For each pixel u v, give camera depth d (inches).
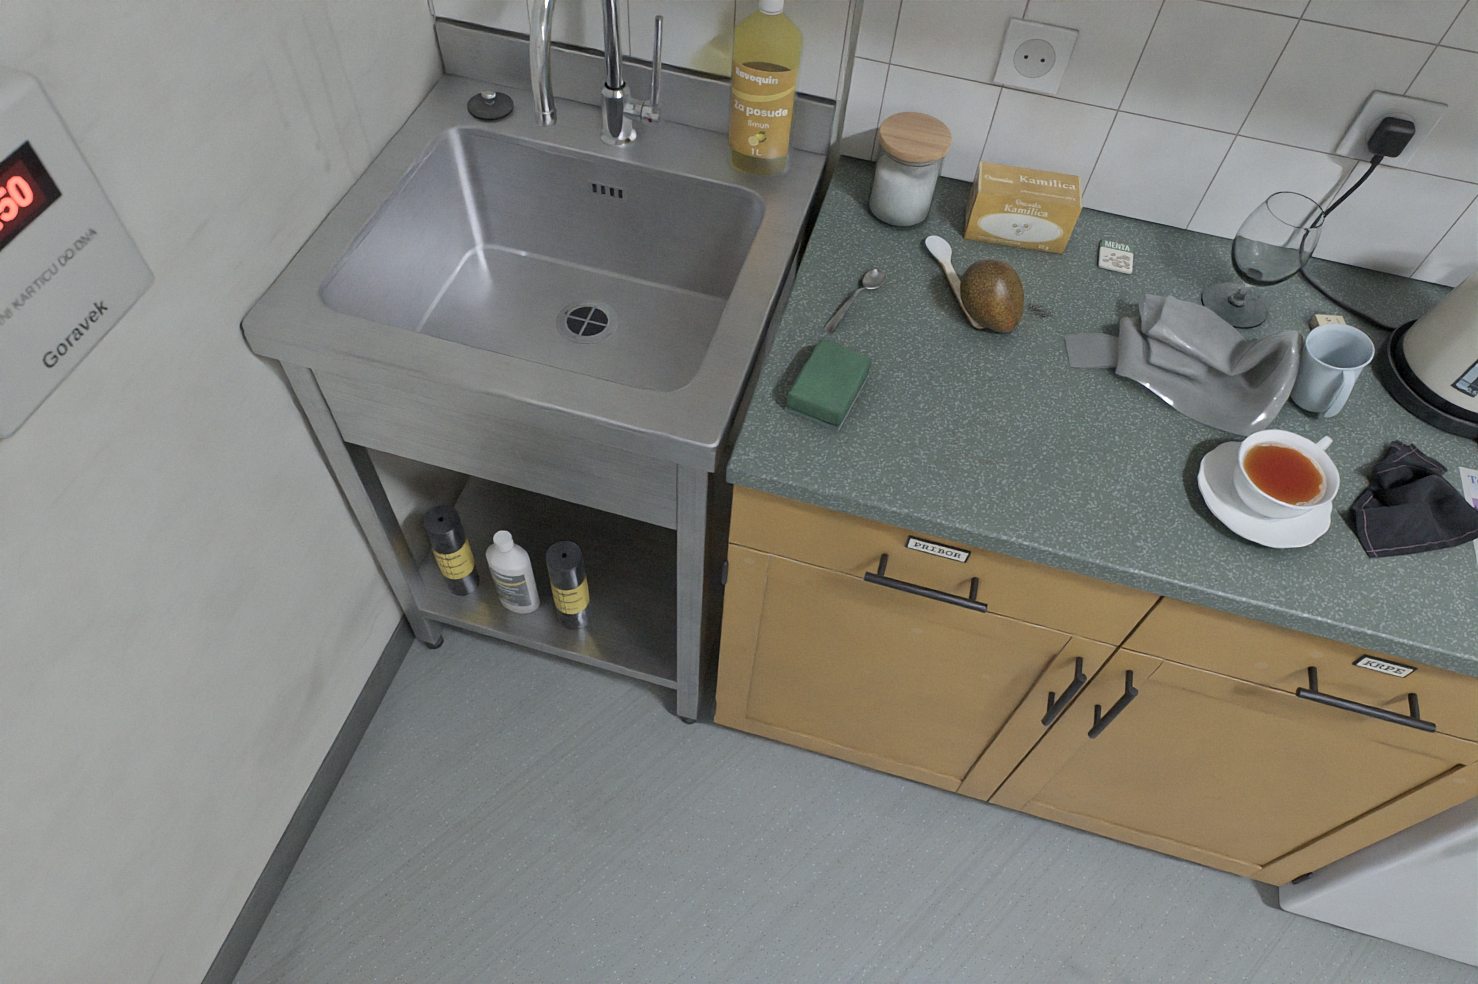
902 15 47.81
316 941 62.61
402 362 44.49
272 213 46.30
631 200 55.79
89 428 38.79
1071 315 48.58
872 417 44.08
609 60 50.78
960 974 63.49
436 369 44.36
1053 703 51.12
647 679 67.42
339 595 62.21
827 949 63.93
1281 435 41.62
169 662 47.38
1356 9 42.19
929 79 50.04
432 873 65.36
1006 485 42.26
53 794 42.03
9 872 40.70
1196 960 64.73
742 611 53.92
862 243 50.88
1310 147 47.45
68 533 39.12
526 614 68.96
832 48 50.15
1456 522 41.70
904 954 64.00
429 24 55.39
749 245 55.69
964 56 48.58
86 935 46.55
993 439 43.71
